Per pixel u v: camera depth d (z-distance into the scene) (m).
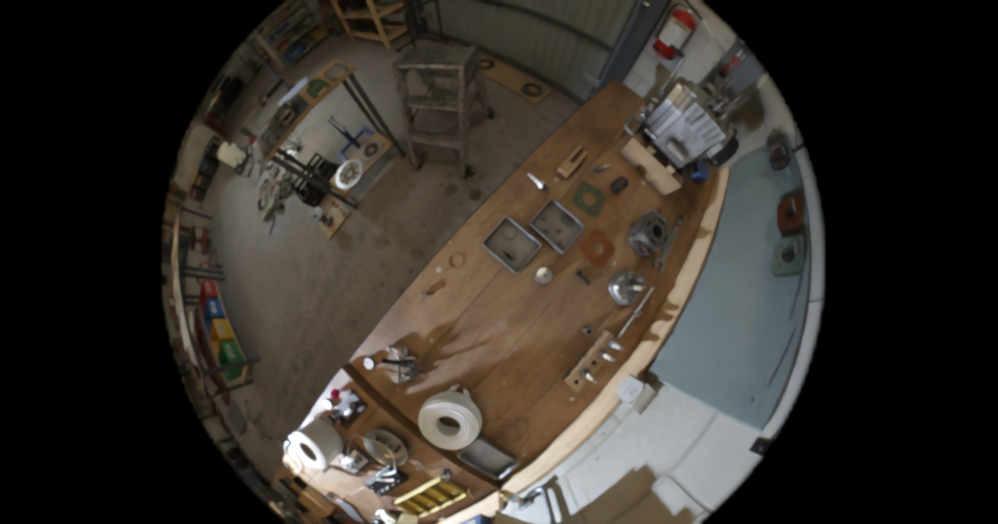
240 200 1.498
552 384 0.511
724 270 0.356
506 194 0.563
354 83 0.748
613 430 0.378
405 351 0.507
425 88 1.604
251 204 1.487
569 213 0.536
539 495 0.351
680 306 0.455
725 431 0.149
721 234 0.423
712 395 0.214
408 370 0.510
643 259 0.546
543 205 0.561
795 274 0.128
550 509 0.275
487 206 0.559
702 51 0.457
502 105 1.575
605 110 0.604
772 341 0.147
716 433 0.164
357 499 0.419
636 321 0.526
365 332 1.367
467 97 0.954
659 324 0.489
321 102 1.619
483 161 1.510
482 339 0.522
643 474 0.223
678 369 0.329
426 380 0.508
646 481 0.204
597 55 1.069
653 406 0.339
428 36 1.726
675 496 0.128
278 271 1.409
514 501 0.343
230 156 1.244
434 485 0.443
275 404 1.254
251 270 1.407
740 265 0.309
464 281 0.537
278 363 1.313
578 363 0.498
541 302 0.532
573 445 0.416
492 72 1.607
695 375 0.279
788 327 0.119
